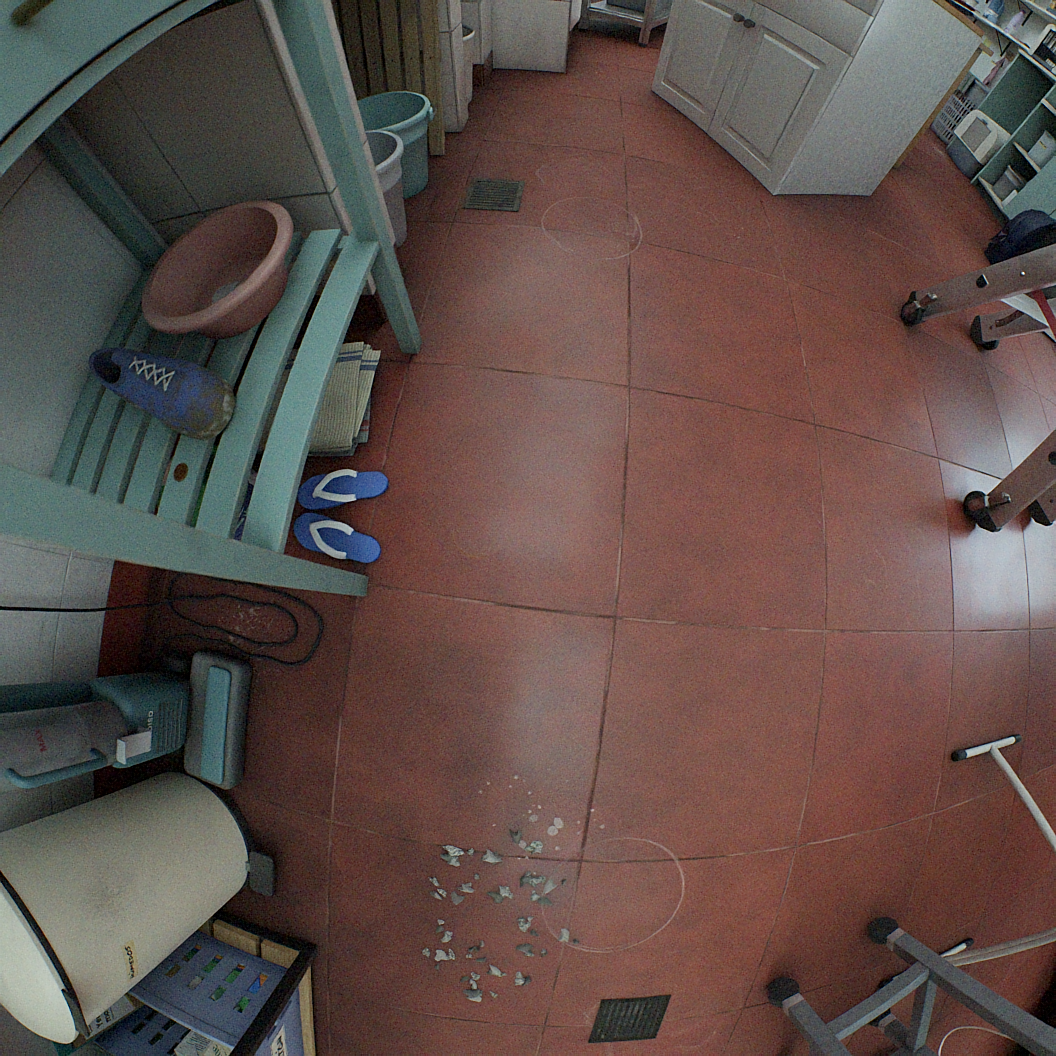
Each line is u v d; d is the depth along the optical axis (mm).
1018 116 862
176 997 286
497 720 644
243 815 579
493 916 548
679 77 1010
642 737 637
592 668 667
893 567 710
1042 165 798
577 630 682
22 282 310
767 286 884
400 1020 468
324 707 641
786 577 705
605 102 1113
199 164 413
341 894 549
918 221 1055
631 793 612
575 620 686
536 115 1070
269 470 431
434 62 740
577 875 573
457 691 655
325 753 620
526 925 540
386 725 637
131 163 376
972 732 606
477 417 775
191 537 271
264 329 480
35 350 366
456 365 804
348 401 744
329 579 540
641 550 717
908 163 1212
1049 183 760
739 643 676
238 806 583
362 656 666
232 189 470
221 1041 244
